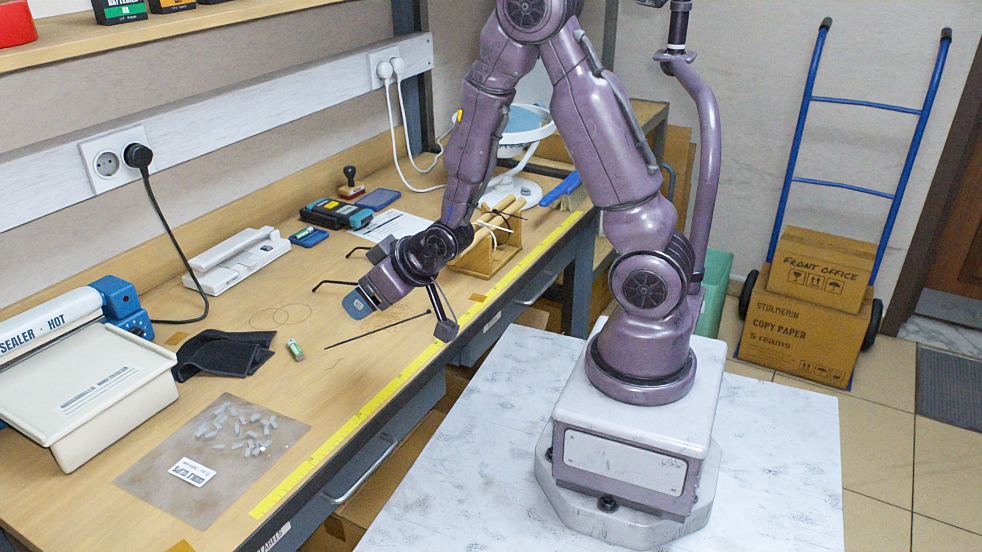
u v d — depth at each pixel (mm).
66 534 771
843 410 2198
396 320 1156
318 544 1416
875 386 2302
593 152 644
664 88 2572
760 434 936
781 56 2314
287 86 1318
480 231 1257
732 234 2707
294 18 1433
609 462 734
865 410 2197
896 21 2098
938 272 2556
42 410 851
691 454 682
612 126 626
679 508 731
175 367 1031
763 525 802
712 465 827
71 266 1136
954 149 2167
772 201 2563
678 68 986
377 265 826
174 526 783
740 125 2493
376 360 1060
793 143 2233
